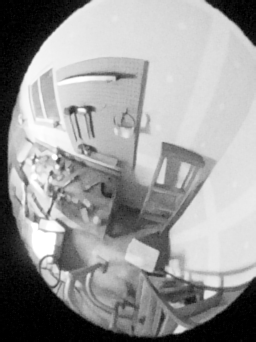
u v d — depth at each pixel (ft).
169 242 4.811
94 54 1.271
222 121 1.797
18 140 2.433
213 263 1.539
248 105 1.269
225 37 0.601
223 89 1.355
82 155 2.896
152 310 1.182
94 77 1.373
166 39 1.065
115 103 1.956
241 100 1.300
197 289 1.481
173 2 0.431
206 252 1.991
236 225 1.357
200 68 1.270
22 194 2.797
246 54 0.523
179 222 4.390
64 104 1.980
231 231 1.443
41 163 3.015
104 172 3.802
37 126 2.722
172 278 2.757
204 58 1.117
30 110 1.974
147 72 1.534
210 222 2.320
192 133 2.206
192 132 2.189
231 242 1.308
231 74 1.077
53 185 2.769
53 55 0.881
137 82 1.624
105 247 4.292
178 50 1.163
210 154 2.478
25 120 2.167
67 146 3.312
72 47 1.002
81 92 1.784
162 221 4.110
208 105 1.685
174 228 4.751
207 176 3.071
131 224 5.450
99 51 1.242
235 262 0.909
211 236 2.068
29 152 2.930
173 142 2.483
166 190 2.948
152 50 1.244
